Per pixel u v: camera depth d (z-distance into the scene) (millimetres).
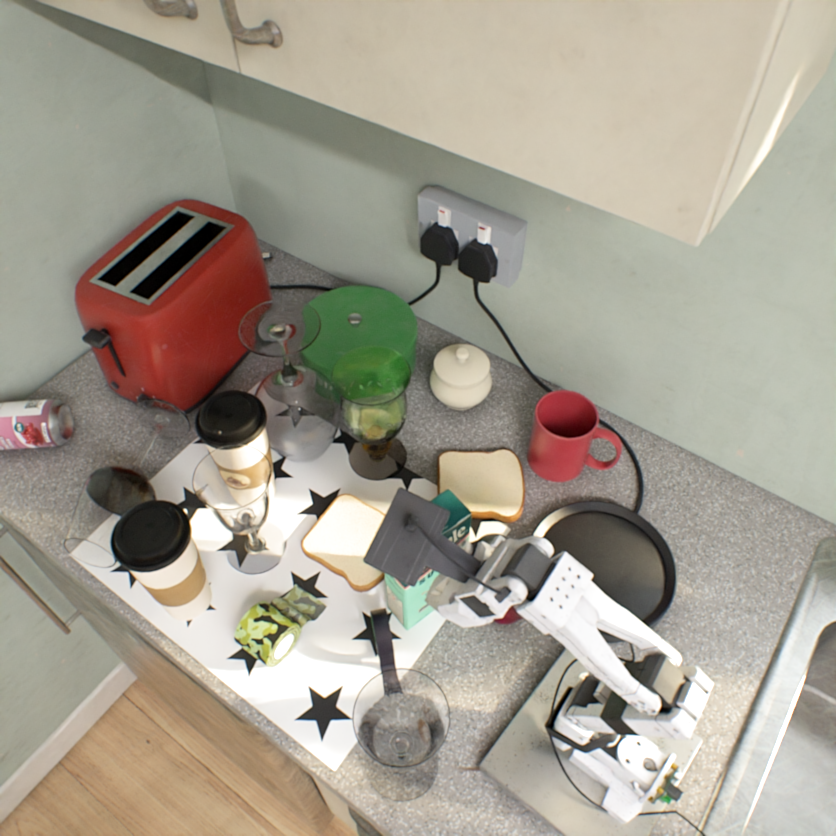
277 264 1264
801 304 769
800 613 859
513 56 446
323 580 894
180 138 1119
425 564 572
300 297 1211
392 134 958
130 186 1084
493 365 1115
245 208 1275
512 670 824
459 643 844
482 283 1044
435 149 932
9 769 1484
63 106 935
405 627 848
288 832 1519
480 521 945
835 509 925
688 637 846
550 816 716
